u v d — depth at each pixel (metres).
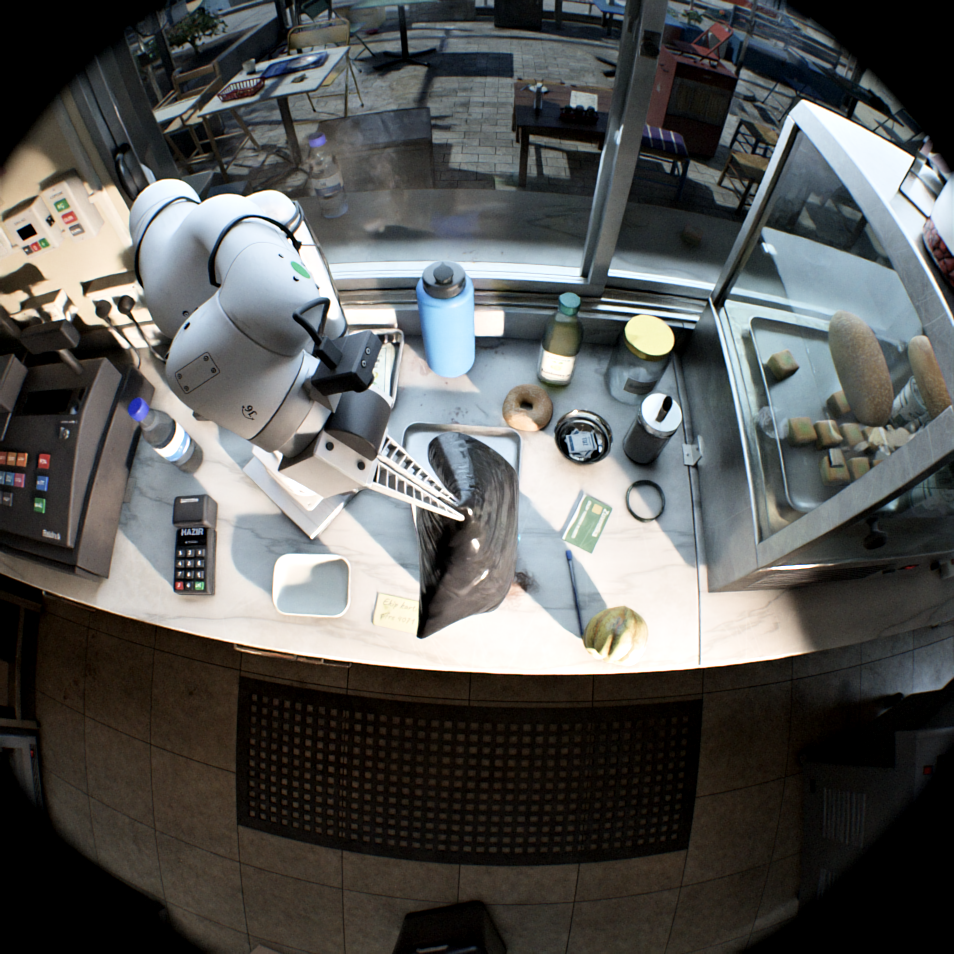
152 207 0.344
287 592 0.781
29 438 0.716
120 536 0.817
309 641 0.754
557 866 1.292
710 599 0.770
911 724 0.739
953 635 1.479
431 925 1.079
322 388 0.309
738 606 0.763
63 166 0.501
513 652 0.748
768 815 1.296
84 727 1.414
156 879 1.155
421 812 1.380
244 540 0.818
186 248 0.308
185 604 0.771
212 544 0.796
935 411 0.451
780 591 0.768
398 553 0.811
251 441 0.345
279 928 1.134
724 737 1.452
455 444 0.537
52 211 0.584
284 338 0.300
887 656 1.498
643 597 0.777
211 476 0.865
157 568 0.795
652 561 0.799
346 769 1.445
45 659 1.514
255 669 1.576
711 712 1.494
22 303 0.800
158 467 0.874
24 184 0.497
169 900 1.115
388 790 1.411
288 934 1.125
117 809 1.278
